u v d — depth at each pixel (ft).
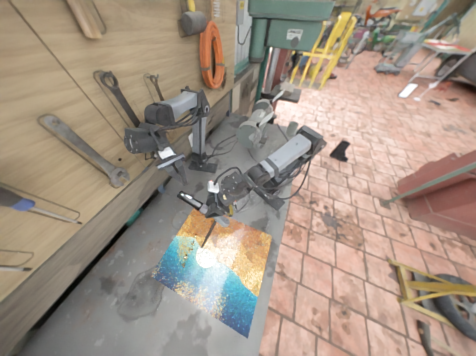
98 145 1.274
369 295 3.793
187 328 1.483
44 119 0.881
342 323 3.454
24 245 1.054
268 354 3.127
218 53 2.282
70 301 1.593
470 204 3.891
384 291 3.853
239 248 1.956
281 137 3.563
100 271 1.770
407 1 22.091
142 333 1.455
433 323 3.487
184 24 1.566
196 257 1.878
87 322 1.495
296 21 2.891
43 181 1.030
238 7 2.564
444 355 3.177
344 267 4.180
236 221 2.191
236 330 1.474
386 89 12.813
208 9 1.920
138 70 1.366
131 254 1.893
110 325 1.485
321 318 3.500
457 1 22.267
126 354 1.368
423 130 8.792
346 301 3.707
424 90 12.860
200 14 1.607
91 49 1.022
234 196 1.528
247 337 1.445
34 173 0.976
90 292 1.645
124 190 1.731
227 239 2.025
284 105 10.476
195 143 2.309
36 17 0.782
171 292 1.660
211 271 1.786
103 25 1.037
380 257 4.365
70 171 1.154
